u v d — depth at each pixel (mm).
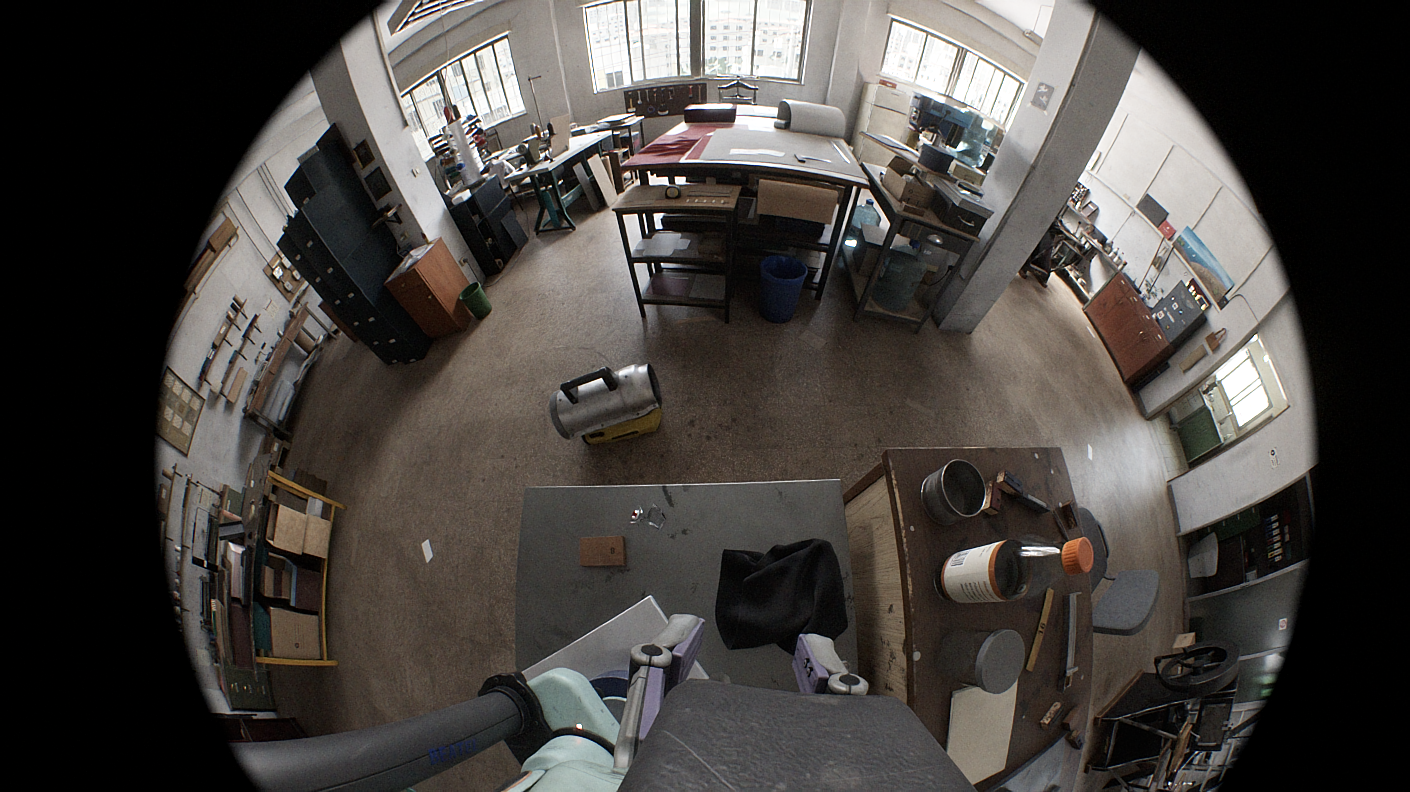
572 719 252
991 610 394
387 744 74
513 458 1520
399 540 1290
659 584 501
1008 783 257
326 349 2016
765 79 2460
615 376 1263
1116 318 2003
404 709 893
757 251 1842
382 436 1540
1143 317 1544
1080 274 2525
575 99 2354
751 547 529
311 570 874
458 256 1706
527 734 231
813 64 2129
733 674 451
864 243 1792
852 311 1983
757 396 1692
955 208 1047
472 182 1470
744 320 1899
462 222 1563
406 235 1168
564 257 2194
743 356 1789
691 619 111
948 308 1817
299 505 1230
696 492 560
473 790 782
